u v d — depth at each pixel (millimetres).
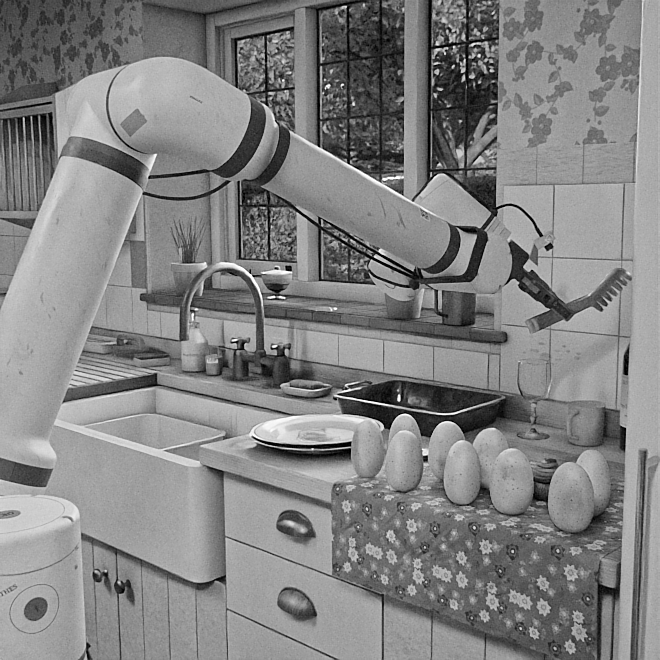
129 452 1981
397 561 1488
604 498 1376
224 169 1201
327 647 1686
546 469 1471
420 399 2149
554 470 1471
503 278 1483
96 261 1214
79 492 2148
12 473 1153
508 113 1974
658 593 1144
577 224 1882
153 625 2080
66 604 1019
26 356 1175
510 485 1383
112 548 2167
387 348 2273
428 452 1587
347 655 1652
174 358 2869
